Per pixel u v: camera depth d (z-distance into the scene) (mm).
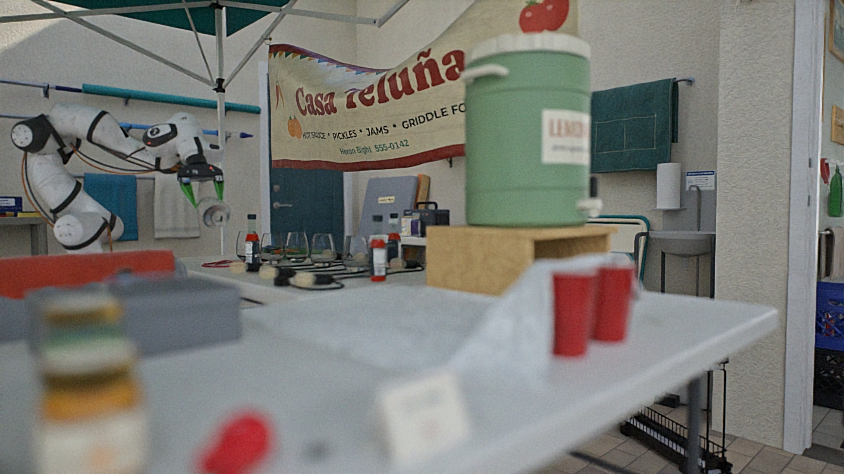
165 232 3763
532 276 730
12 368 706
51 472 376
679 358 741
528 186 1136
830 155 3045
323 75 2262
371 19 2060
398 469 429
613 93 3056
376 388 620
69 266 1280
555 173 1141
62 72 3404
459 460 444
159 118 3806
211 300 803
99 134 1717
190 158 1677
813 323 2037
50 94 3365
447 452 458
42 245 3040
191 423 523
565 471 1916
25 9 3265
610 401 606
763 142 2086
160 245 3838
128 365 406
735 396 2194
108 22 3570
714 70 2755
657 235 2614
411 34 4406
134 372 414
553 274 714
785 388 2055
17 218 2952
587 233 1194
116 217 1853
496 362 676
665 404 2524
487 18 1585
